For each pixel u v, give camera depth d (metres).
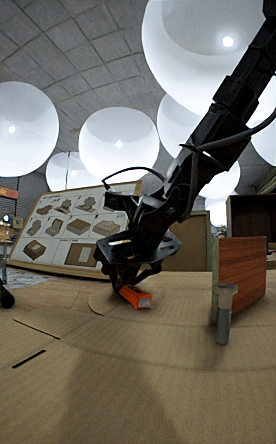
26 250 0.571
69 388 0.090
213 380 0.097
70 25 2.060
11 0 1.300
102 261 0.235
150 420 0.067
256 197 2.610
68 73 3.196
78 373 0.107
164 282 0.420
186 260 0.772
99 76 3.390
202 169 0.196
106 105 4.419
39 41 2.250
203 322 0.197
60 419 0.062
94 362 0.123
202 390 0.089
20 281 0.374
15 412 0.058
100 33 2.316
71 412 0.069
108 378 0.105
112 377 0.106
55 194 0.711
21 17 1.656
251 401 0.069
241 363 0.110
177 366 0.119
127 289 0.290
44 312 0.217
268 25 0.112
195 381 0.099
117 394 0.089
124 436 0.056
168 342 0.157
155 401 0.083
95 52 2.737
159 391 0.092
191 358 0.128
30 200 8.564
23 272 0.485
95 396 0.085
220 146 0.155
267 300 0.239
